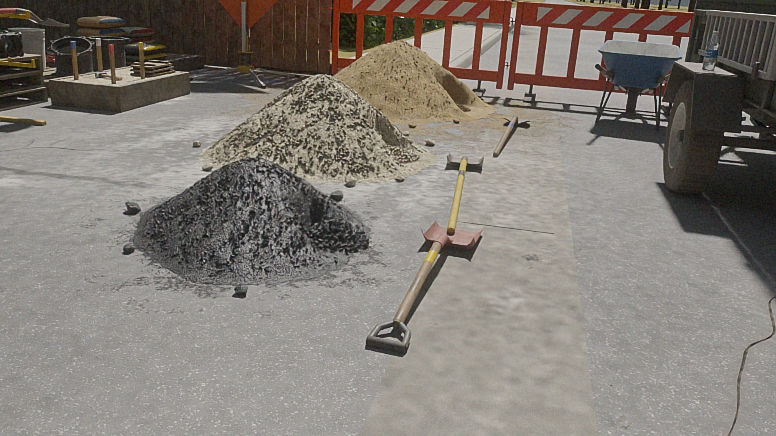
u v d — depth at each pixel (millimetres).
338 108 4089
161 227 2749
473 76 7271
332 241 2803
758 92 3338
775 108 3072
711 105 3450
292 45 7888
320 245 2749
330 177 3773
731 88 3455
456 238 3001
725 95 3451
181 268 2502
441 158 4429
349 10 7354
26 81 5407
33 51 6157
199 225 2641
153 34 8241
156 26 8200
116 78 5477
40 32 6172
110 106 5228
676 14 6643
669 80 4191
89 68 6077
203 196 2782
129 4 8191
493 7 7009
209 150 4138
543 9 6905
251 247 2560
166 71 6020
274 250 2559
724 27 3856
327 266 2607
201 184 2917
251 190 2727
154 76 5823
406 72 5838
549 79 7103
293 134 3935
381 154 3973
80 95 5258
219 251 2527
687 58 4966
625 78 5822
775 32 2997
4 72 5130
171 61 7324
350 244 2784
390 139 4493
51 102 5337
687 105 3692
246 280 2450
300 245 2628
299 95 4128
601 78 6990
